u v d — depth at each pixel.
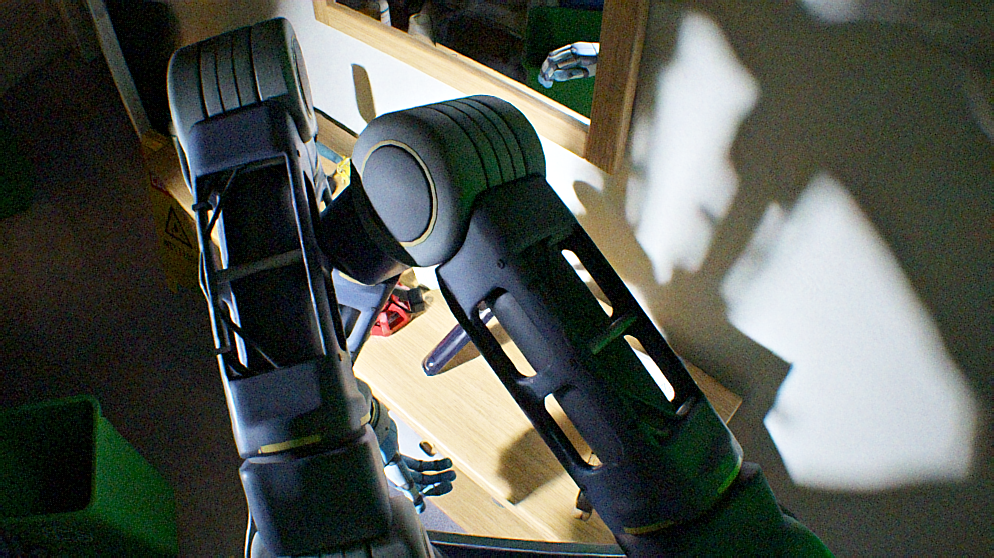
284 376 0.373
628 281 0.972
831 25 0.496
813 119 0.577
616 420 0.352
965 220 0.503
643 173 0.805
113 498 1.201
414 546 0.370
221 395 1.794
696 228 0.799
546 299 0.360
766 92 0.599
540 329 0.364
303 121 0.428
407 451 1.468
